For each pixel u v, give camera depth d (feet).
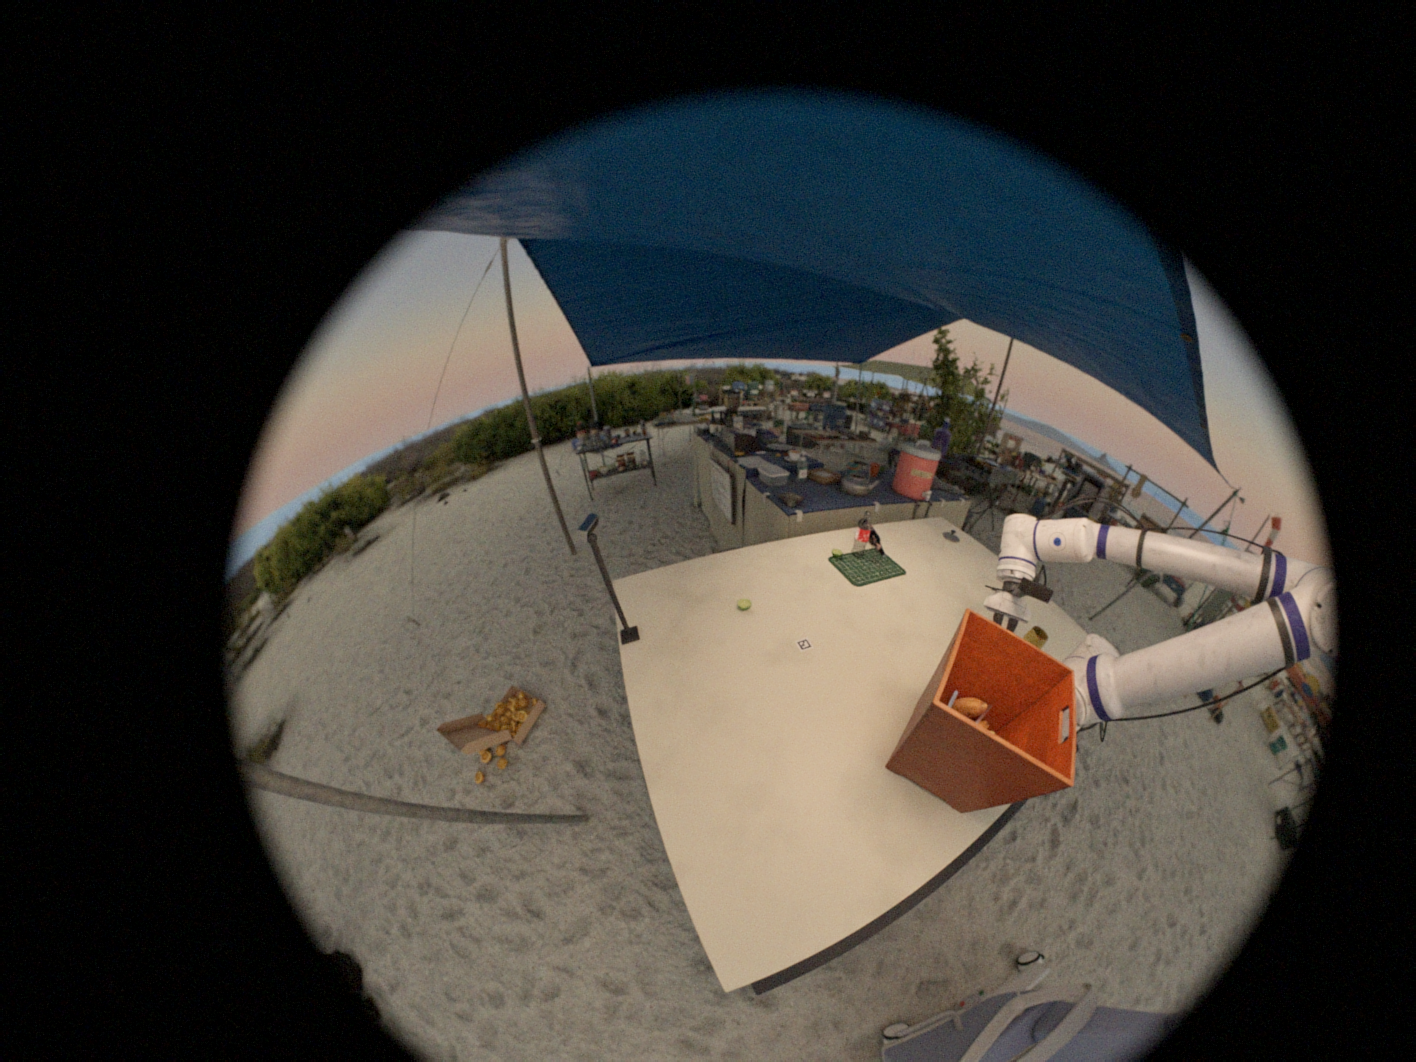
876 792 2.095
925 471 5.693
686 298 6.206
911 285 2.527
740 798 2.033
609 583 2.453
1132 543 1.329
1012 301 1.601
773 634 3.129
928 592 3.796
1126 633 8.225
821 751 2.316
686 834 1.823
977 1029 1.455
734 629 3.147
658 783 2.050
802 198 0.901
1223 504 2.958
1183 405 1.110
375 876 1.956
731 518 7.588
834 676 2.815
